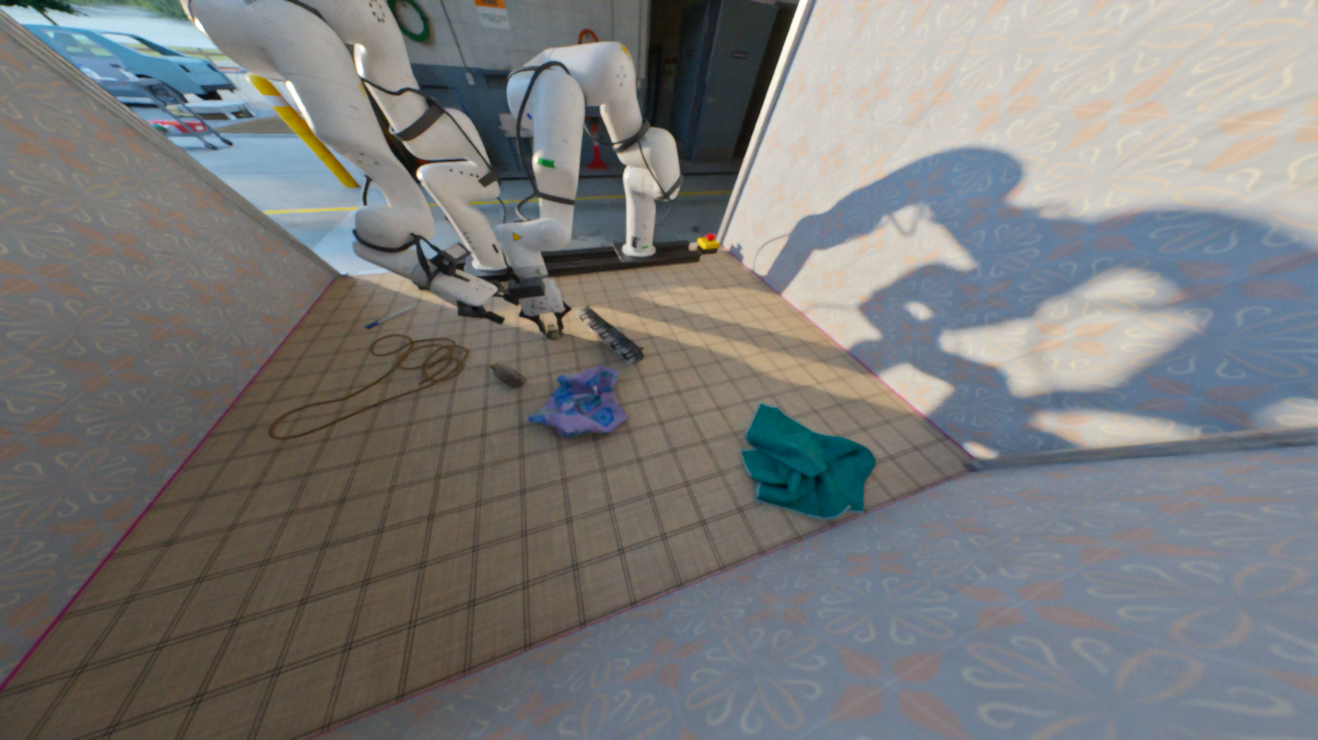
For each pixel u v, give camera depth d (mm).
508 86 428
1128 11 290
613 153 4697
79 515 345
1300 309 254
